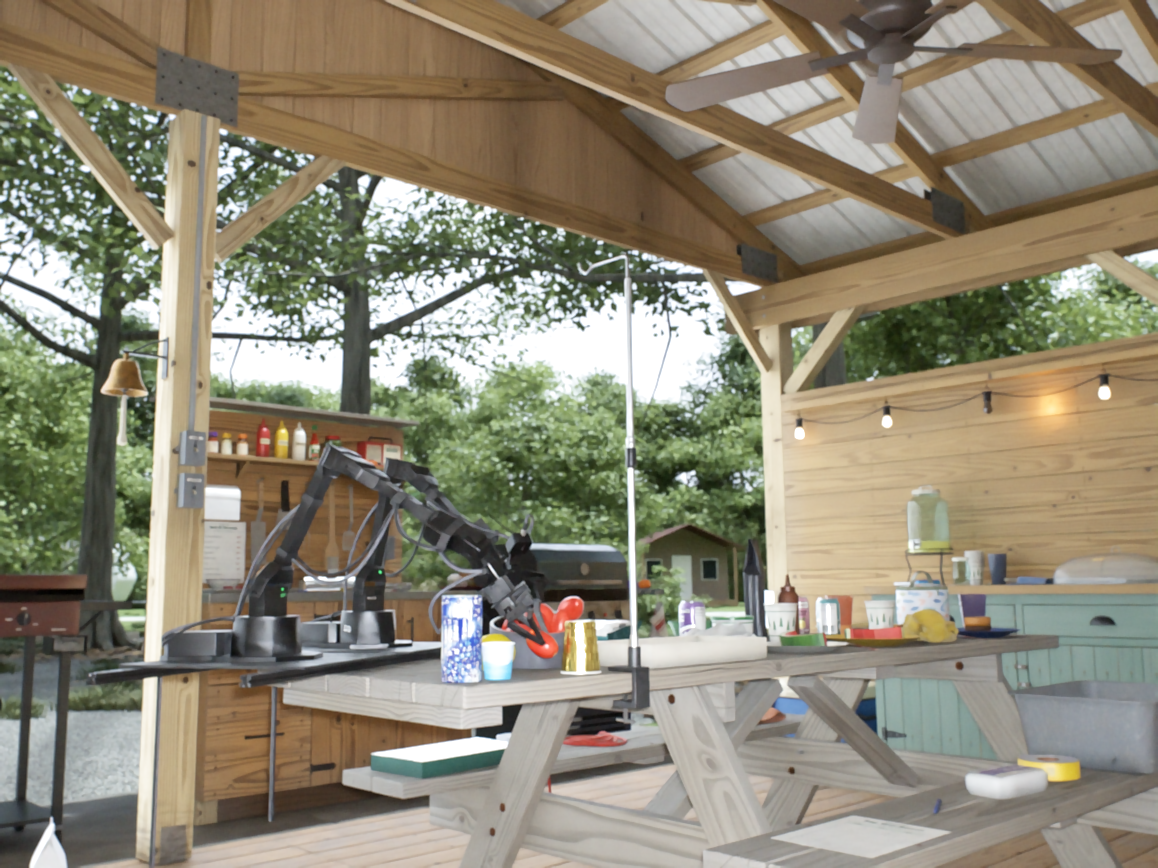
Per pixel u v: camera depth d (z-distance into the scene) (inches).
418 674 79.97
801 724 142.76
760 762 145.21
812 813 170.52
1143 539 188.73
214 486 190.47
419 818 169.83
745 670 88.98
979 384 213.37
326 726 178.82
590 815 99.92
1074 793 95.02
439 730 193.96
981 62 189.81
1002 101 200.59
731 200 247.89
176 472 149.76
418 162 187.14
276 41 172.33
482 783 109.80
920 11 109.43
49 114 145.71
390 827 163.53
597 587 226.18
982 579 205.85
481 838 108.75
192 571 149.75
